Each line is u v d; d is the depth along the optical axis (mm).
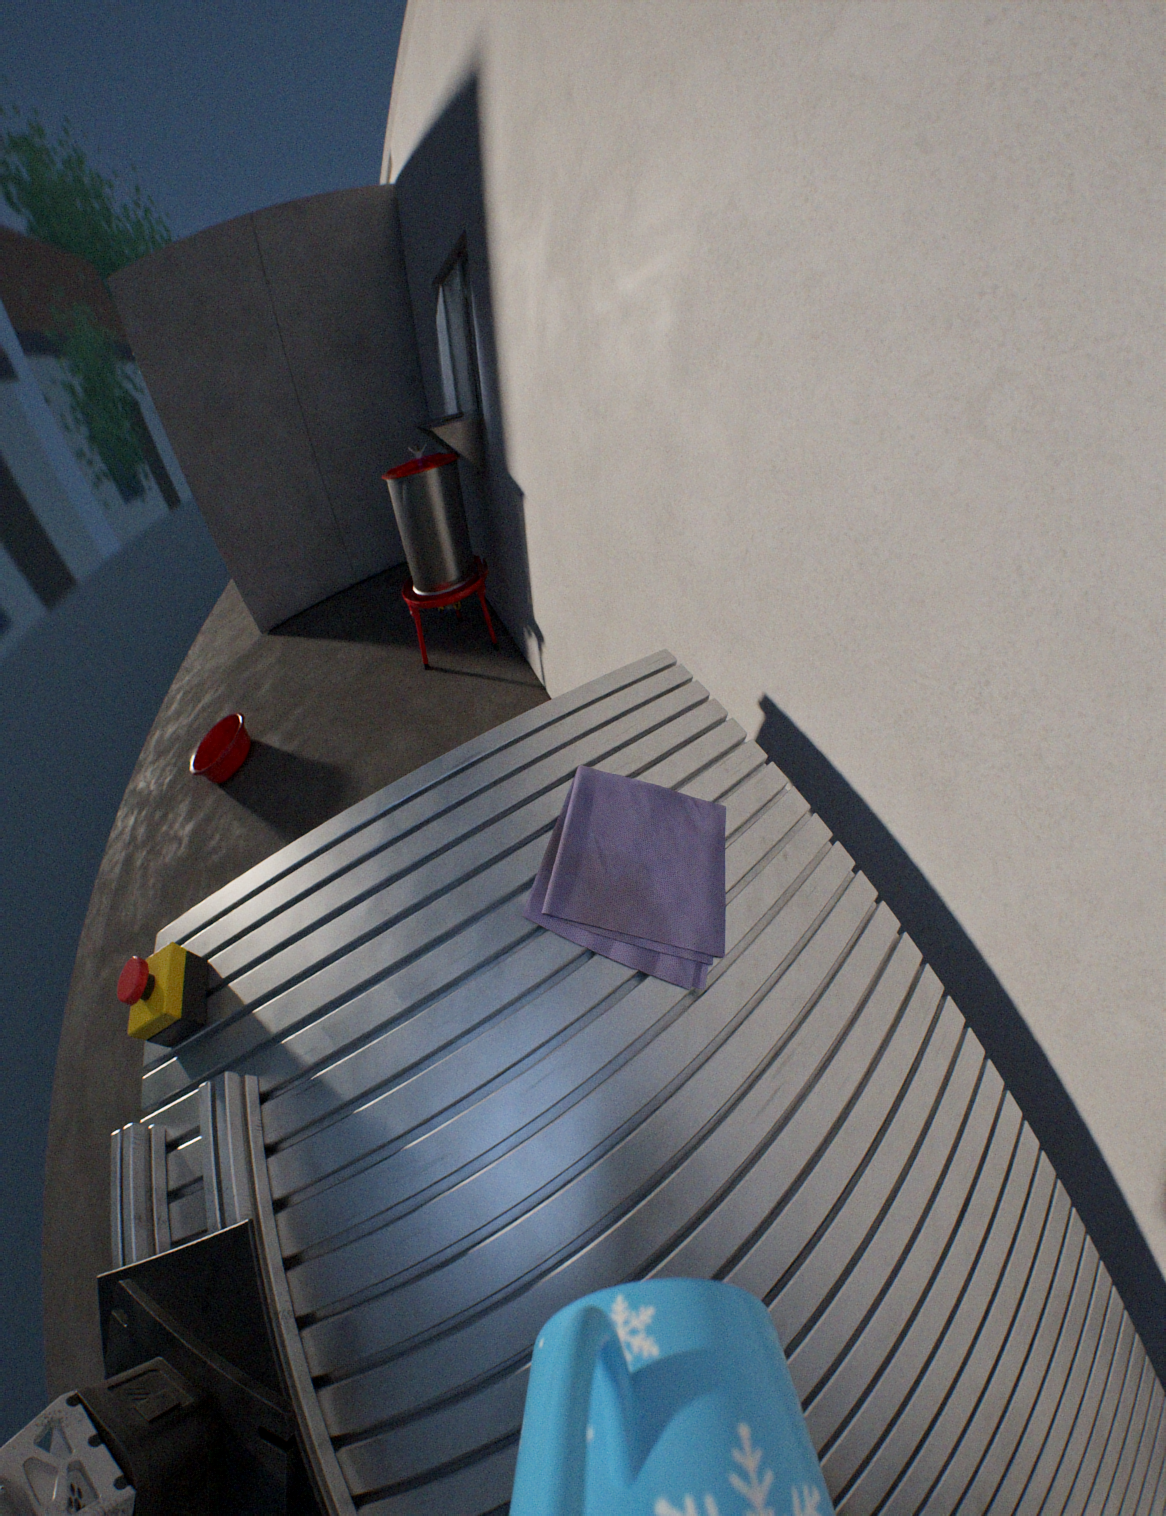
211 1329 79
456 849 346
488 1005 269
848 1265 157
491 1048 251
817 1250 163
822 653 413
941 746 299
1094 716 144
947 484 205
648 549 658
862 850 445
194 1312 80
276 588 2065
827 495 322
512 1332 145
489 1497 79
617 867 334
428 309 1242
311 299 1151
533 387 768
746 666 549
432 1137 212
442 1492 76
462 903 316
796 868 337
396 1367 121
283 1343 103
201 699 1757
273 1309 114
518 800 381
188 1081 191
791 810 376
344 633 2036
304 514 1920
